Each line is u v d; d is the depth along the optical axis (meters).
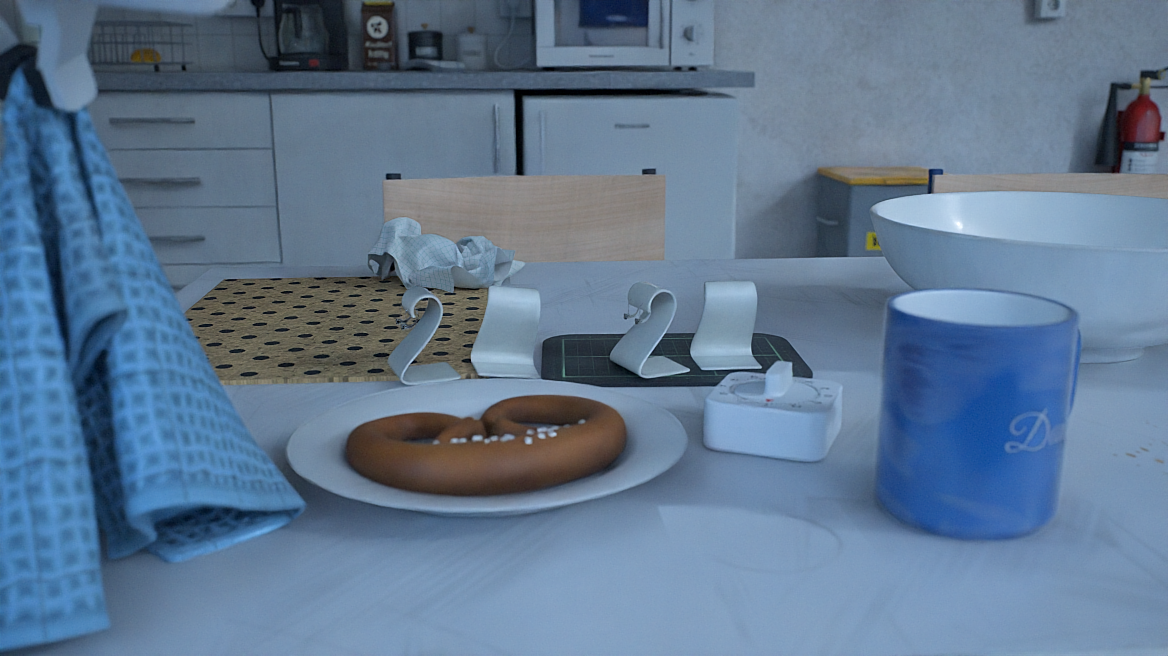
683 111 2.847
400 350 0.735
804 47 3.423
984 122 3.530
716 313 0.749
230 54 3.269
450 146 2.828
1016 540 0.492
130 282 0.417
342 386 0.722
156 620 0.422
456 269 0.981
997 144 3.551
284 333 0.847
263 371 0.745
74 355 0.409
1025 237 0.930
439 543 0.489
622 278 1.073
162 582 0.453
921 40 3.450
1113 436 0.626
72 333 0.401
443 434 0.536
